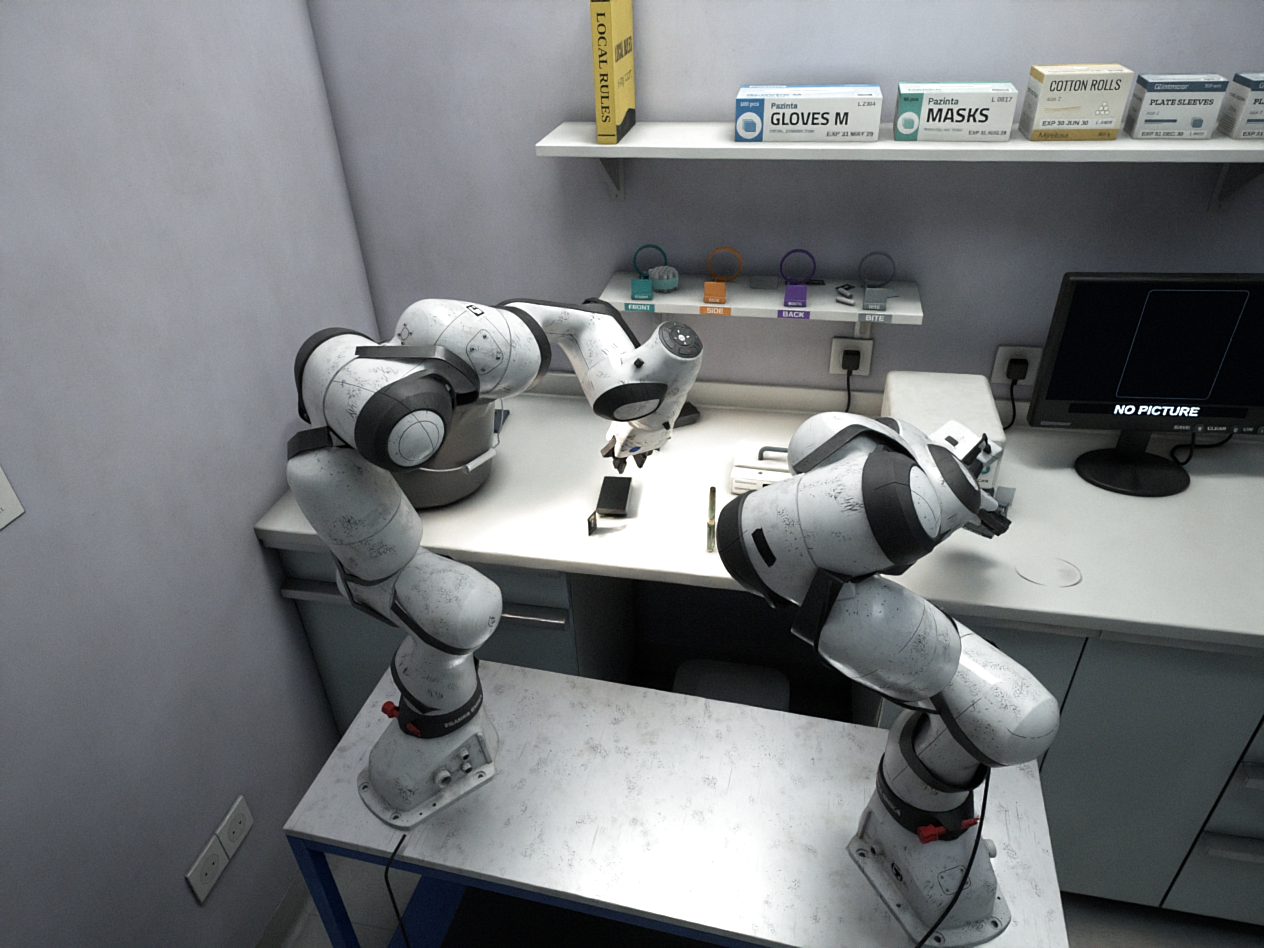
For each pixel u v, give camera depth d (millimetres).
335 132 1782
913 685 860
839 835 1212
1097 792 1607
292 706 1801
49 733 1206
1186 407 1558
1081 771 1586
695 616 2329
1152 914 1839
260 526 1618
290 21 1608
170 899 1483
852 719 2159
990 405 1553
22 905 1190
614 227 1772
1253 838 1593
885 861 1148
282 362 1665
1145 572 1421
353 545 1000
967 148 1378
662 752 1341
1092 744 1544
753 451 1681
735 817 1241
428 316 948
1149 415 1577
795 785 1283
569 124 1648
